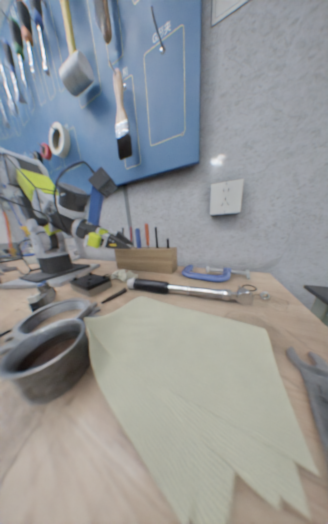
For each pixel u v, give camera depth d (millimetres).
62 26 361
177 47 275
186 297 256
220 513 53
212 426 78
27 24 370
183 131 325
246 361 118
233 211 339
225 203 341
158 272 411
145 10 275
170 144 348
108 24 289
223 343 137
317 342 138
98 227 312
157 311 196
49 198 259
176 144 342
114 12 300
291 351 125
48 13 365
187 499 56
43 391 94
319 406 85
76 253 691
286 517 54
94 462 71
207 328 158
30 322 181
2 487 64
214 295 232
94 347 126
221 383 101
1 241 1090
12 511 58
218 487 59
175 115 320
